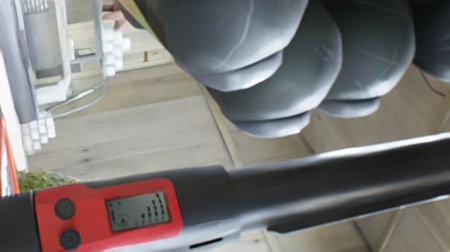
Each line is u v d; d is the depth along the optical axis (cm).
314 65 5.6
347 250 429.7
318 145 478.3
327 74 5.7
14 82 325.3
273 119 6.1
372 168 24.7
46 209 23.3
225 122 519.5
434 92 329.0
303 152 492.4
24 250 22.7
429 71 7.6
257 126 6.1
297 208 24.4
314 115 474.8
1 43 306.3
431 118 335.9
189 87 551.0
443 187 25.5
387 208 25.1
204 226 23.5
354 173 24.6
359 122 411.7
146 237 23.1
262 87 5.7
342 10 6.7
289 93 5.7
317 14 5.7
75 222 23.1
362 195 24.7
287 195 24.2
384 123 382.3
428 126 339.8
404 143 25.7
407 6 7.5
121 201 23.5
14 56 313.5
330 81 5.8
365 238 434.1
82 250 22.8
